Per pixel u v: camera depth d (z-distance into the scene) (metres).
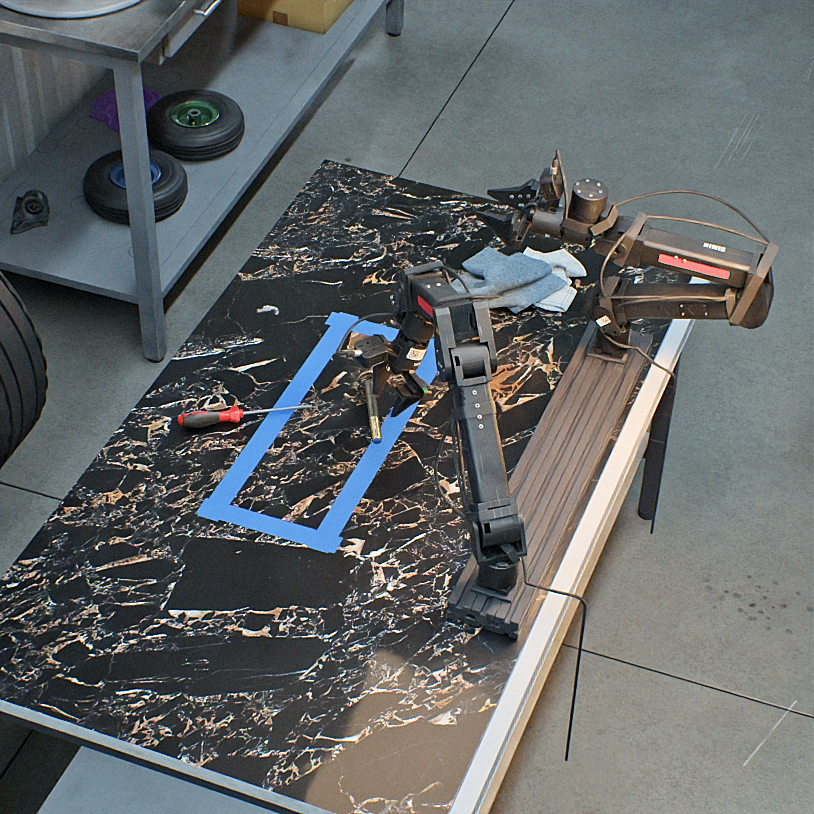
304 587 2.924
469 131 5.258
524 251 3.601
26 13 3.924
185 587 2.920
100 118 4.886
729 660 3.789
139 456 3.146
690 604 3.903
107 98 4.933
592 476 3.126
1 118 4.663
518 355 3.369
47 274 4.397
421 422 3.225
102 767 3.274
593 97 5.405
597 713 3.677
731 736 3.642
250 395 3.270
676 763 3.589
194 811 3.207
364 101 5.366
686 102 5.392
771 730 3.656
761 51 5.612
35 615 2.870
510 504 2.803
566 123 5.298
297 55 5.168
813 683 3.749
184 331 4.556
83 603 2.890
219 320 3.428
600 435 3.149
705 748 3.618
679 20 5.745
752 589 3.939
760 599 3.918
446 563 2.970
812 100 5.409
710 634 3.841
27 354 3.272
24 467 4.178
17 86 4.699
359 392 3.282
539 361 3.357
